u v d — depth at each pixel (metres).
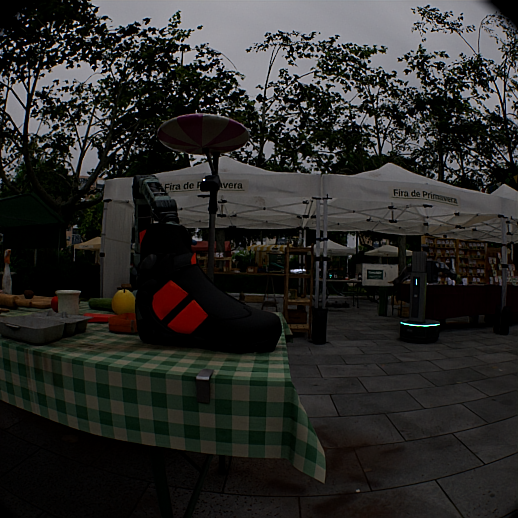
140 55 8.744
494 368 2.358
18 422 1.229
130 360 0.484
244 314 0.601
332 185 4.037
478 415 1.514
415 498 0.896
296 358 3.256
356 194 4.004
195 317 0.599
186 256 0.614
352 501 0.955
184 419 0.433
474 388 1.979
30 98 5.998
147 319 0.603
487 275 5.144
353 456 1.314
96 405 0.436
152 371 0.440
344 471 1.188
